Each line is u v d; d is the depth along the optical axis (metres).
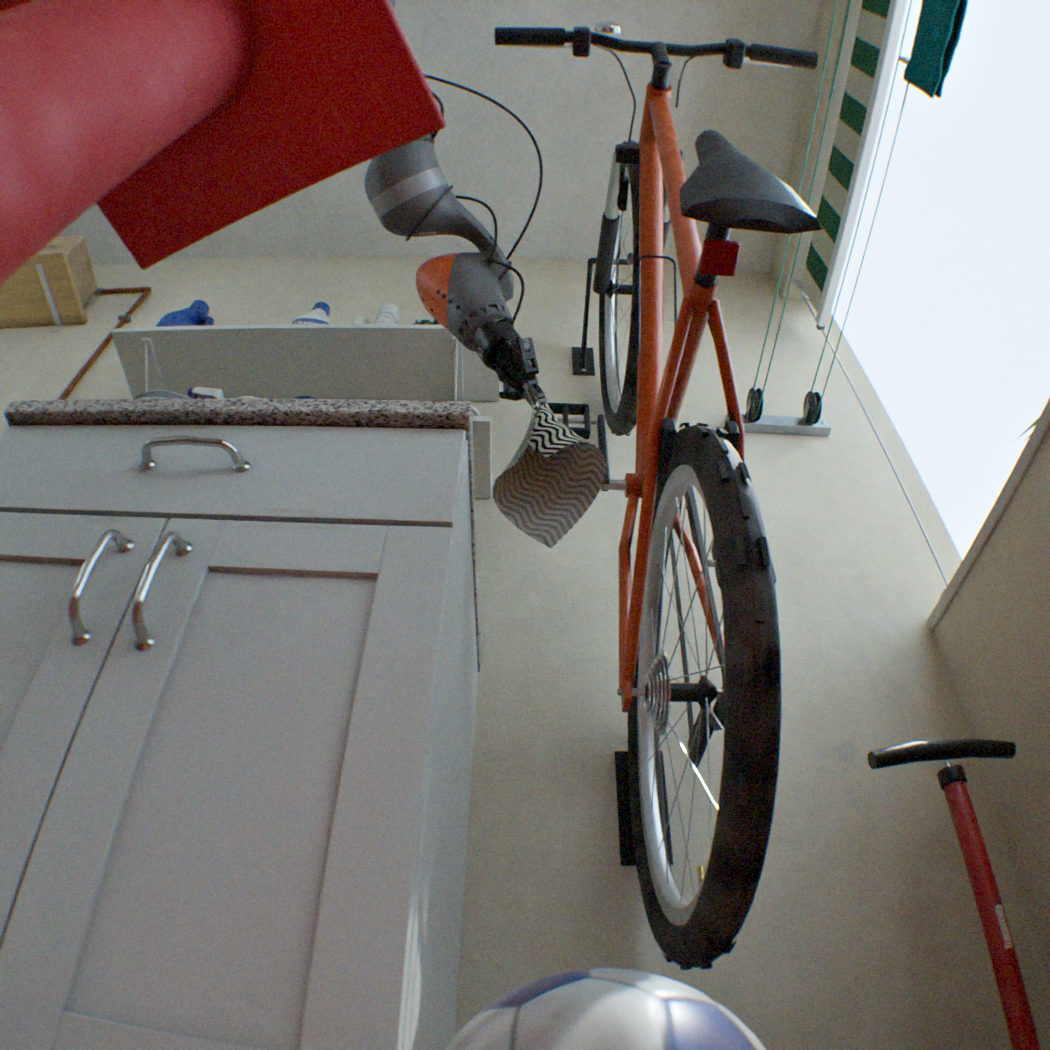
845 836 1.118
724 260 0.794
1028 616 1.113
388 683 0.678
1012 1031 0.750
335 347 1.798
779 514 1.661
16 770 0.577
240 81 0.532
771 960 0.975
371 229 2.463
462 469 0.927
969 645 1.289
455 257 1.283
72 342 2.101
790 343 2.210
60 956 0.468
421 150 1.202
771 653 0.614
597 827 1.128
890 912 1.022
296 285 2.360
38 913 0.489
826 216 2.067
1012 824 1.092
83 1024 0.434
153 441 0.851
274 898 0.533
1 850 0.521
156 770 0.603
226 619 0.729
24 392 1.906
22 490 0.839
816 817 1.143
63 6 0.328
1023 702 1.107
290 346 1.793
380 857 0.558
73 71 0.311
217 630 0.718
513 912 1.024
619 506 1.657
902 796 1.168
